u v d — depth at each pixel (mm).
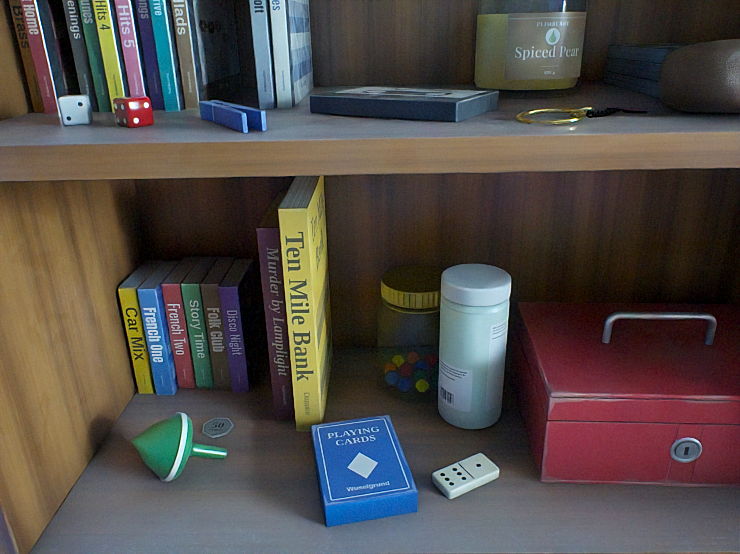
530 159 290
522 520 414
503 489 442
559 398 418
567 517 416
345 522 413
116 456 486
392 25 520
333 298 622
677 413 417
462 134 291
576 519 414
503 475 456
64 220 449
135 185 578
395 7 514
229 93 483
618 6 512
